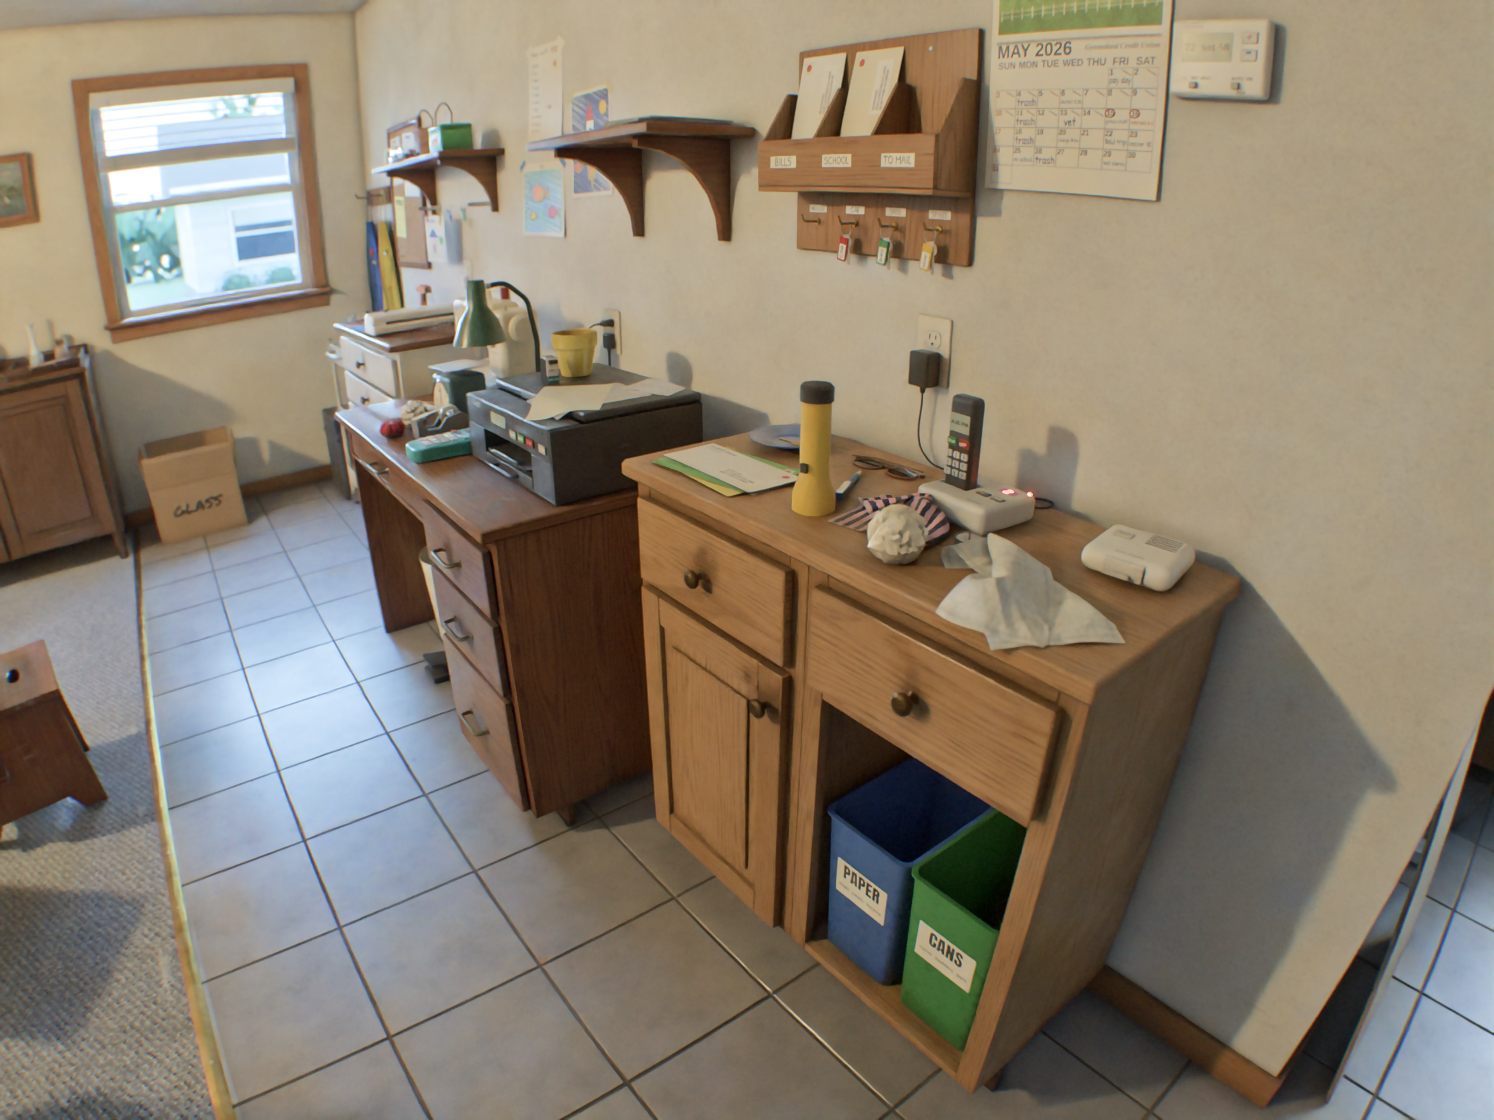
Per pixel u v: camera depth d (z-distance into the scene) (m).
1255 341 0.916
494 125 2.384
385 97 3.156
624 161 1.797
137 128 2.914
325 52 3.279
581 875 1.687
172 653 2.457
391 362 2.420
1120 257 1.029
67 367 2.746
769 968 1.474
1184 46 0.839
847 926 1.347
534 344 2.180
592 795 1.924
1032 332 1.177
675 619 1.419
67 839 1.651
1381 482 0.835
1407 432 0.796
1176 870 1.201
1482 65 0.615
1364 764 0.923
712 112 1.588
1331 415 0.865
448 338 2.474
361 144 3.557
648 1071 1.272
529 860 1.722
